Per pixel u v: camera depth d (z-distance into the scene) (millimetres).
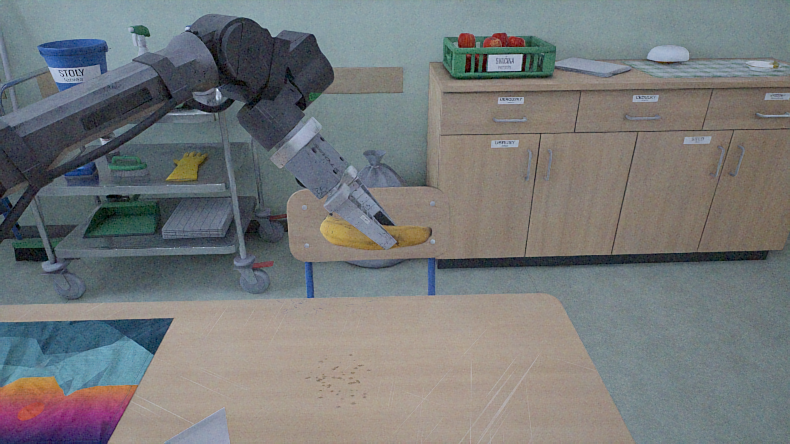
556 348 821
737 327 2036
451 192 2186
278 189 2636
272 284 2311
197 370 781
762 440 1569
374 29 2306
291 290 2270
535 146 2109
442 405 719
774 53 2431
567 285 2294
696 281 2317
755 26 2372
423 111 2485
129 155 2298
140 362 796
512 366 786
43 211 2635
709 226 2317
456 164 2130
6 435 677
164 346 829
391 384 754
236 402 726
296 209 1175
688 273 2374
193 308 916
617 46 2386
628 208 2258
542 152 2122
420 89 2436
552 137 2095
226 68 490
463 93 1998
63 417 703
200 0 2222
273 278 2353
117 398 732
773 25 2373
